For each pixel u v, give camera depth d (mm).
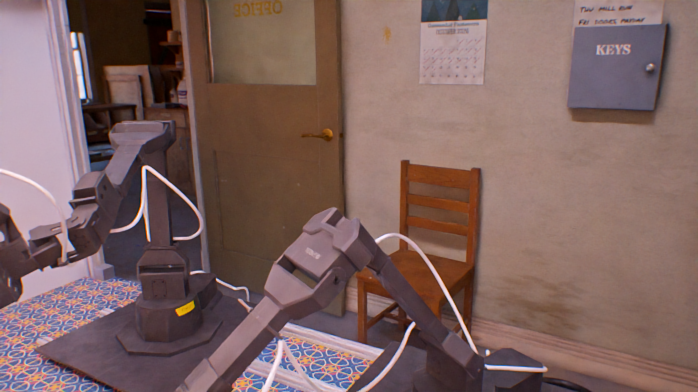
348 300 2943
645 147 2019
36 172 1329
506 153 2306
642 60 1884
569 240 2255
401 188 2517
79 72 9309
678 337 2121
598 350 2293
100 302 1327
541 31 2112
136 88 9052
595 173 2136
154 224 1068
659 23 1898
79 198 777
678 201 2005
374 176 2687
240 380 997
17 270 703
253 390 966
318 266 586
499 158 2327
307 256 612
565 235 2258
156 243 1074
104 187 785
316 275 578
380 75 2532
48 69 1323
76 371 1033
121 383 948
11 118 1261
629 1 1930
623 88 1936
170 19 10543
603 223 2166
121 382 951
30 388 981
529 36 2140
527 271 2386
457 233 2408
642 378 2210
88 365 1006
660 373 2168
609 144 2083
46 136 1340
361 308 2366
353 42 2565
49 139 1348
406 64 2449
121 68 9104
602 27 1924
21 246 699
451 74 2344
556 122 2166
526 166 2274
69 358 1031
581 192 2182
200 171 3250
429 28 2345
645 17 1916
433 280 2245
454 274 2303
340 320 2849
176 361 1015
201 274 1287
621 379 2257
